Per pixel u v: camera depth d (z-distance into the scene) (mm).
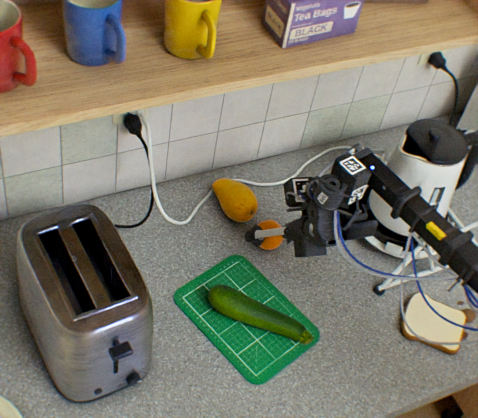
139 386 1284
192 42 1080
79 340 1120
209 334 1367
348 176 1187
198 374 1314
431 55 1663
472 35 1251
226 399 1291
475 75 1811
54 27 1108
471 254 1123
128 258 1217
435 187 1418
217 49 1130
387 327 1435
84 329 1122
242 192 1521
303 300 1448
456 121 1864
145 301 1169
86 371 1172
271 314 1366
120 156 1486
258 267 1484
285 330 1361
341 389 1335
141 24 1143
